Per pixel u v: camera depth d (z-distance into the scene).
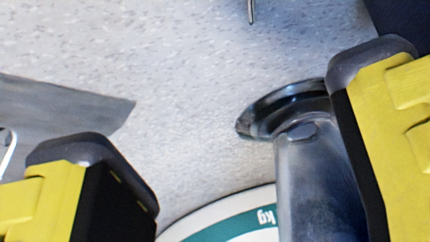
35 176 0.117
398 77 0.108
